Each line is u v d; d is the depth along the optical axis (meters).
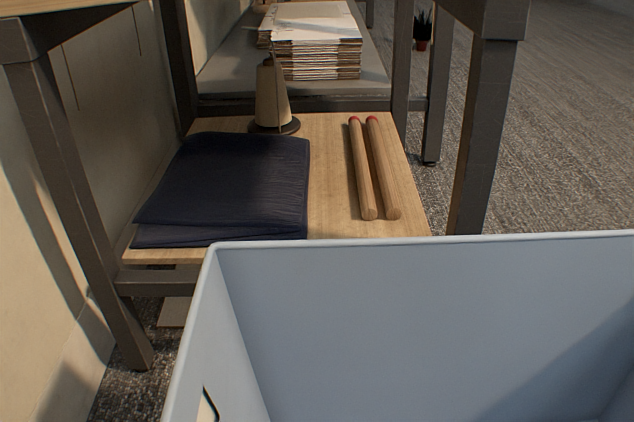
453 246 0.365
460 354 0.430
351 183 0.673
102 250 0.501
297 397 0.458
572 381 0.461
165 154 0.971
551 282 0.387
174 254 0.547
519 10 0.342
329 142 0.785
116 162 0.726
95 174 0.652
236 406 0.364
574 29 2.506
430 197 0.996
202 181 0.669
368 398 0.460
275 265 0.371
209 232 0.566
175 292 0.533
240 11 1.876
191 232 0.568
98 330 0.634
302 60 1.040
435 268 0.376
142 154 0.841
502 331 0.416
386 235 0.571
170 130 1.005
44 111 0.388
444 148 1.186
